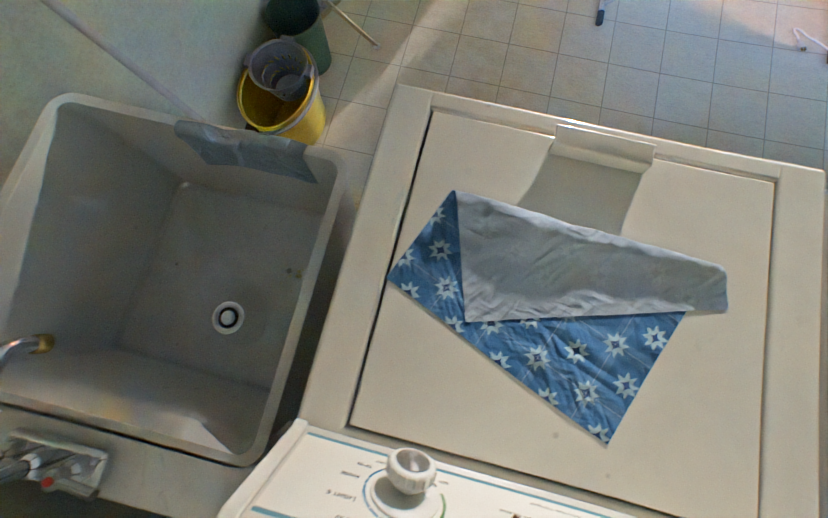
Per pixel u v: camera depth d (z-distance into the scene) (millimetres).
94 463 543
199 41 1172
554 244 528
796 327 515
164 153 837
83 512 600
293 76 1486
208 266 958
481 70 1650
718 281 518
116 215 850
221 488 552
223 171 854
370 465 452
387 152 584
